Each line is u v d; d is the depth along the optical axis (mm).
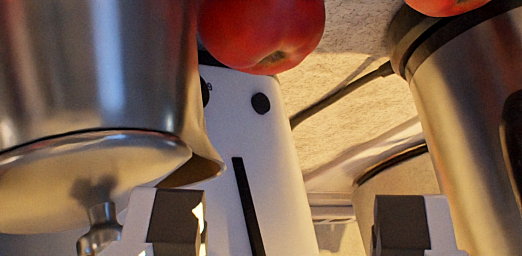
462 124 482
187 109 300
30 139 259
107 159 269
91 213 301
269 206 476
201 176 350
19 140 258
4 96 259
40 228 312
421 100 522
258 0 374
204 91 457
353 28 531
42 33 261
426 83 511
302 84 600
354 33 539
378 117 720
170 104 287
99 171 274
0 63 260
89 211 302
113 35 271
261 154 488
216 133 468
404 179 828
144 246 150
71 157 262
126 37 274
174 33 295
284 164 500
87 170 270
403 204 159
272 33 378
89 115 263
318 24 395
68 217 305
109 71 268
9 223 298
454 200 497
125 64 272
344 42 549
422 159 824
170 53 290
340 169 832
